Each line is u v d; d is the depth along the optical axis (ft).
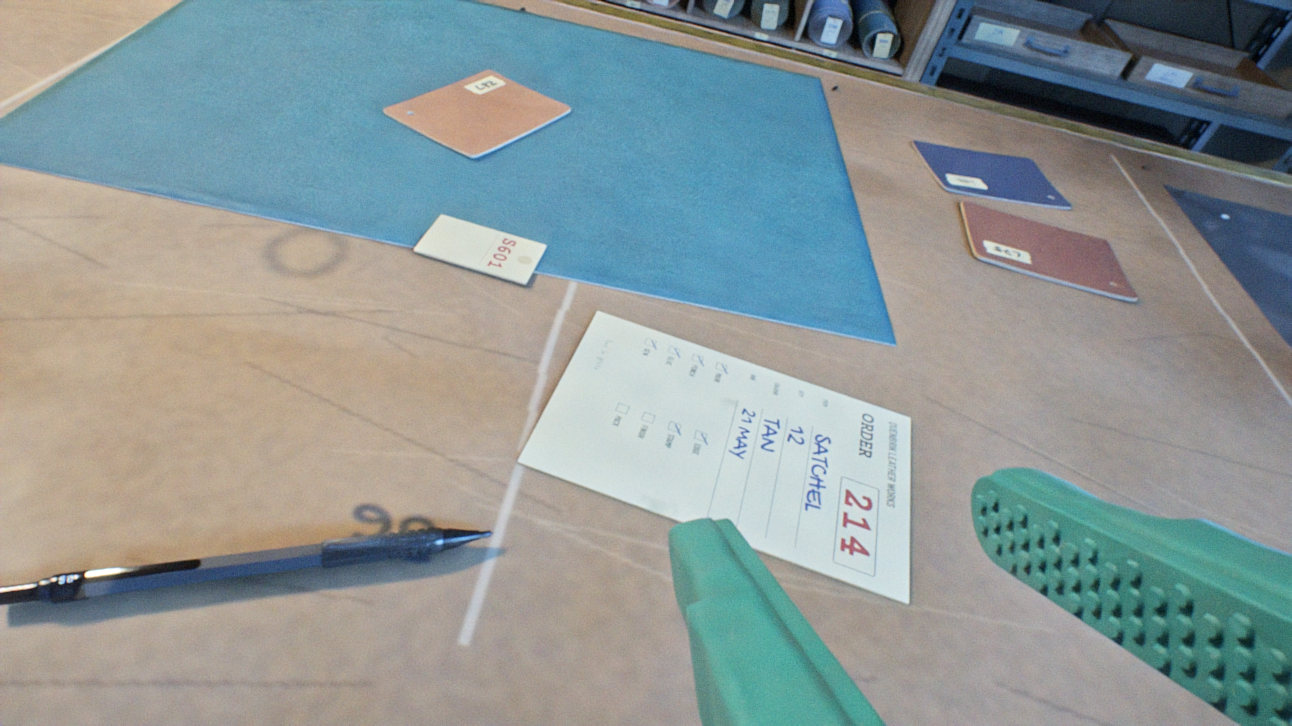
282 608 0.784
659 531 0.940
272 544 0.832
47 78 1.415
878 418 1.156
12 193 1.167
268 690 0.725
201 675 0.723
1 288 1.025
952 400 1.226
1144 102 6.696
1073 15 7.403
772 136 1.801
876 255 1.506
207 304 1.074
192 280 1.103
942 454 1.131
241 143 1.373
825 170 1.725
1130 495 1.143
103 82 1.434
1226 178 2.166
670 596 0.877
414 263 1.224
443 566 0.852
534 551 0.887
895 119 2.028
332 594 0.804
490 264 1.244
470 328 1.139
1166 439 1.256
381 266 1.204
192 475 0.875
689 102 1.853
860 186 1.708
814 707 0.261
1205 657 0.319
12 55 1.449
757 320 1.283
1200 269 1.725
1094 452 1.199
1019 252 1.602
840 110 2.001
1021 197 1.815
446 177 1.415
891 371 1.251
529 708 0.758
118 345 0.992
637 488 0.976
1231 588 0.307
